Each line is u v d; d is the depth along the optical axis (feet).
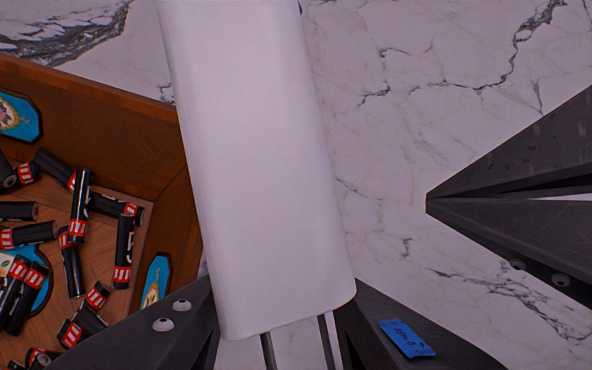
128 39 1.604
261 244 0.367
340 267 0.372
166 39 0.385
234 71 0.369
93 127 1.311
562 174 0.375
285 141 0.366
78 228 1.295
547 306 1.513
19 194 1.379
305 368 1.440
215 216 0.370
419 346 0.298
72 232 1.291
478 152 1.595
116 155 1.341
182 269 1.203
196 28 0.372
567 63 1.672
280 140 0.366
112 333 0.312
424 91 1.625
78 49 1.588
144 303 1.274
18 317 1.279
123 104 1.268
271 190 0.366
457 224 0.421
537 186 0.416
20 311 1.282
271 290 0.366
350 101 1.604
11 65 1.263
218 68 0.370
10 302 1.267
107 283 1.346
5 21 1.593
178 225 1.269
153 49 1.602
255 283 0.367
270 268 0.366
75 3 1.617
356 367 0.394
